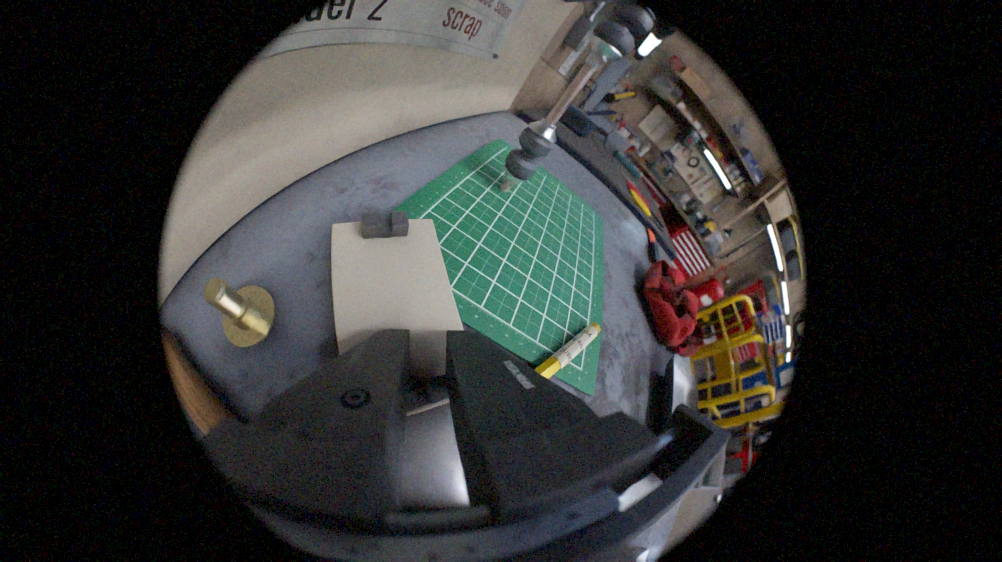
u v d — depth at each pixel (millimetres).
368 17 61
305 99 82
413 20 86
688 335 236
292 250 108
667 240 568
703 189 1737
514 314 157
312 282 107
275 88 58
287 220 113
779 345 1724
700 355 1034
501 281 165
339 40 63
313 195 130
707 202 1798
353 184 150
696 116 1253
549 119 150
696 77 844
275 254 101
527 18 162
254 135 67
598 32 76
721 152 1317
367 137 163
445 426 106
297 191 125
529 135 160
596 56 94
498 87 293
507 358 78
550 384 62
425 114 210
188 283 61
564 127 617
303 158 117
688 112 1206
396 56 110
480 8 109
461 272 153
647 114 1585
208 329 63
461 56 165
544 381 63
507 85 311
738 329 2096
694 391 210
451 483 91
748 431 518
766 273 1644
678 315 283
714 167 1490
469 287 151
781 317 1415
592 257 246
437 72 163
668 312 228
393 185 167
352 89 107
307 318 98
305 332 95
